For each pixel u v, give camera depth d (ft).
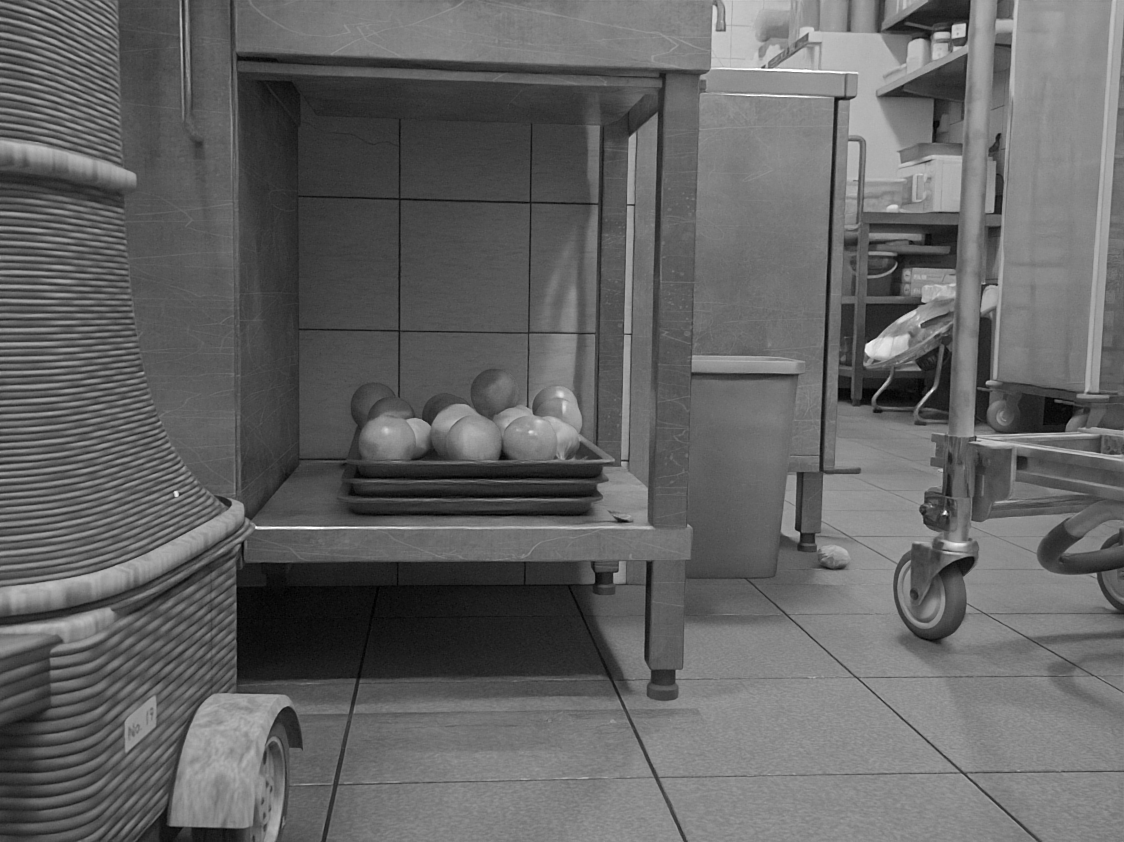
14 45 2.315
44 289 2.402
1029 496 9.751
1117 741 4.204
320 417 6.149
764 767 3.891
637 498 5.089
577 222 6.178
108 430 2.623
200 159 4.184
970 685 4.791
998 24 16.420
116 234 2.712
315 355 6.117
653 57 4.221
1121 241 13.407
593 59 4.202
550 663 4.966
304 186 6.031
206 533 2.953
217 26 4.147
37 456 2.389
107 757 2.460
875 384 20.947
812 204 7.082
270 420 5.060
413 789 3.665
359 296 6.109
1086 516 4.819
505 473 4.581
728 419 6.434
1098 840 3.414
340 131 6.021
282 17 4.089
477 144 6.092
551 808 3.542
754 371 6.376
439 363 6.181
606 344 6.015
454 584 6.300
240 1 4.072
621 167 5.937
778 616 5.796
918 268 18.437
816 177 7.069
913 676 4.896
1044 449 4.980
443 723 4.239
